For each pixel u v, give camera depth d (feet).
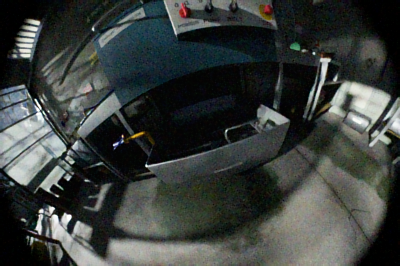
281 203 1.129
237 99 2.855
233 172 1.543
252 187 1.738
